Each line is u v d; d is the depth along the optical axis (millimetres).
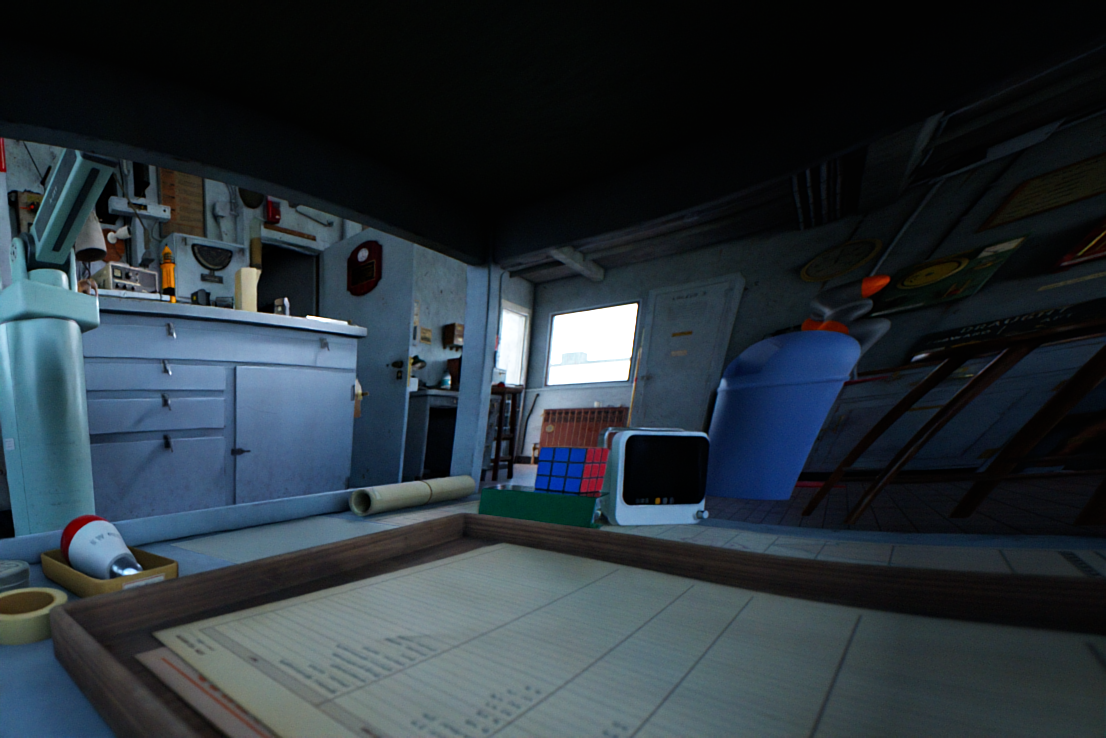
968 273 2335
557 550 361
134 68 367
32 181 2182
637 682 160
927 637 164
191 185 2541
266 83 391
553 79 347
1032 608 176
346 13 300
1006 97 2016
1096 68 1965
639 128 401
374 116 432
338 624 249
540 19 291
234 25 318
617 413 4010
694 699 142
